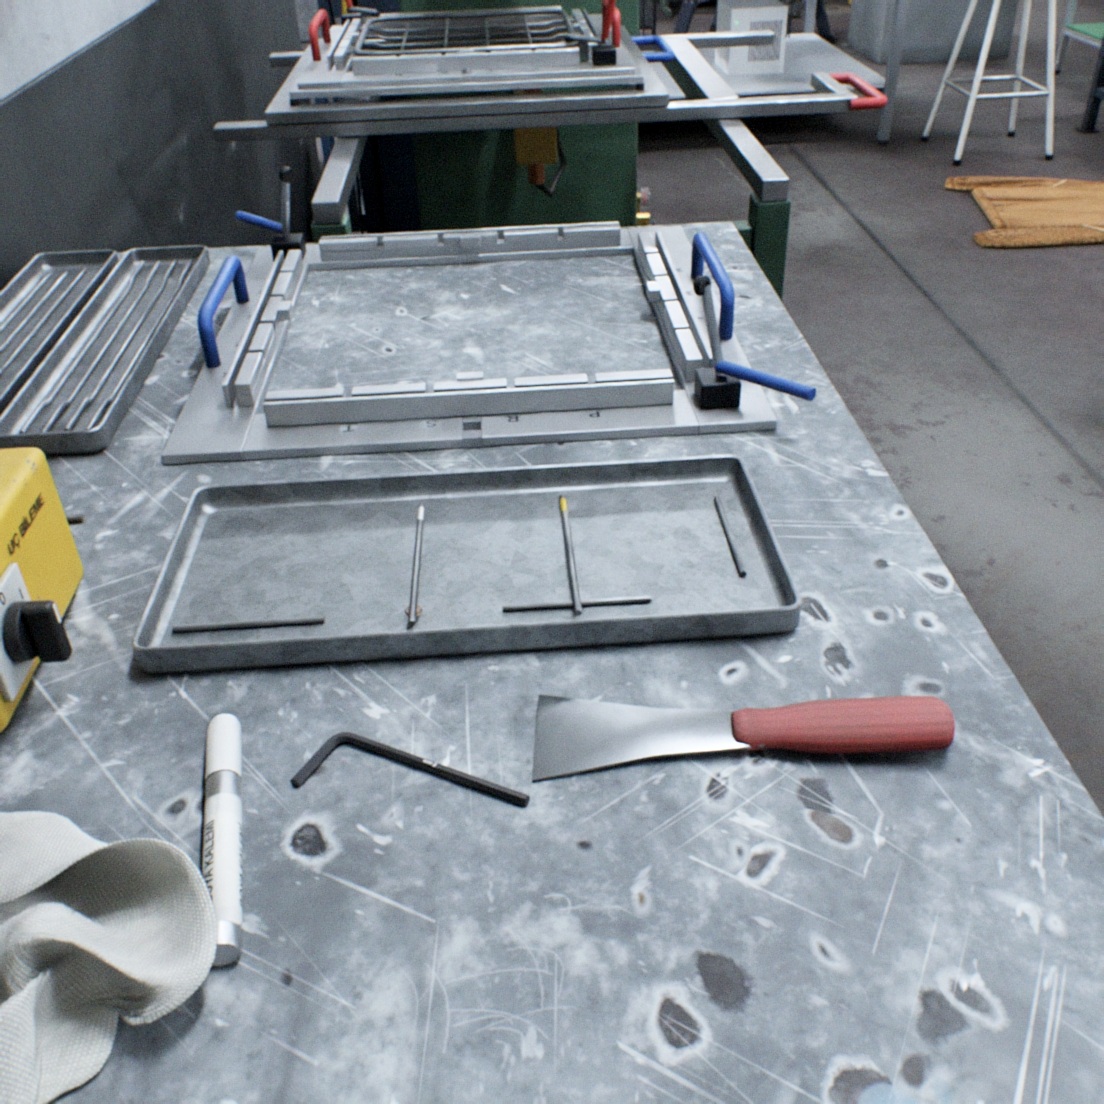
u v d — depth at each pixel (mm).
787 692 561
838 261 3492
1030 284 3278
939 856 472
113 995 420
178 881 446
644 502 709
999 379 2765
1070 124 4766
